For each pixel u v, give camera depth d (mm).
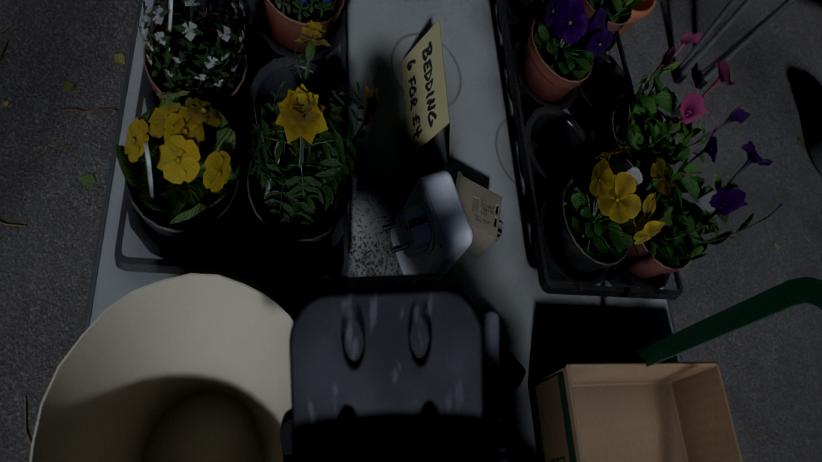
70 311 1054
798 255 1928
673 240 587
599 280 584
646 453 574
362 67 633
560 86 631
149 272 435
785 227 1959
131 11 1339
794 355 1733
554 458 503
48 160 1141
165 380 404
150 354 369
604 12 590
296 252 472
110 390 347
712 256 1762
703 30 2246
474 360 120
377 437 120
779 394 1646
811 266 1932
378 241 557
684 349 482
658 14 2167
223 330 382
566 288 564
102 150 1190
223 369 422
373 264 546
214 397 449
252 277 462
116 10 1325
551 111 652
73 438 314
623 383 595
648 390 605
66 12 1277
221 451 436
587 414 566
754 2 2498
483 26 732
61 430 301
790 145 2168
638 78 1964
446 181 479
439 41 597
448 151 601
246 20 544
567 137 669
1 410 958
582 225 563
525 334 580
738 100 2149
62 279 1069
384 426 120
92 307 443
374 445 120
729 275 1758
